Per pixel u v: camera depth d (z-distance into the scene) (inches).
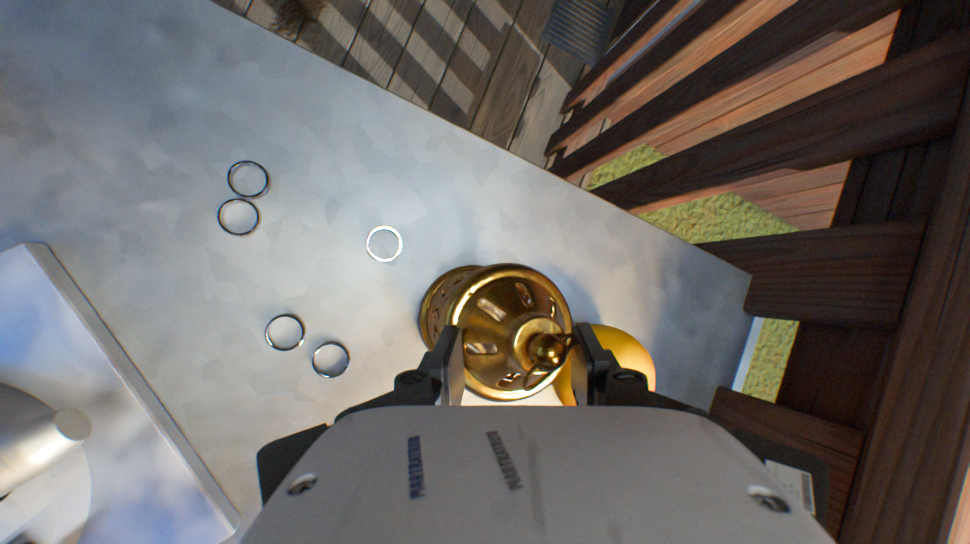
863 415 9.45
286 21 39.11
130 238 8.71
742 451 3.03
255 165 9.17
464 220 10.47
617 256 11.54
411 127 10.16
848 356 10.17
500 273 7.20
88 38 8.57
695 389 12.15
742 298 12.59
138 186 8.75
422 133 10.23
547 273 11.02
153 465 8.33
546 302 6.79
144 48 8.81
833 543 2.30
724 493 2.57
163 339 8.84
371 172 9.92
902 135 10.47
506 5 44.50
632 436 3.19
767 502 2.58
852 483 8.57
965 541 7.00
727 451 3.02
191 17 9.02
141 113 8.78
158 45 8.87
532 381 6.79
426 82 42.32
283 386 9.41
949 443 7.37
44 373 7.92
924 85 10.29
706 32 21.45
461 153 10.47
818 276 10.80
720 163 16.15
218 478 9.08
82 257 8.51
